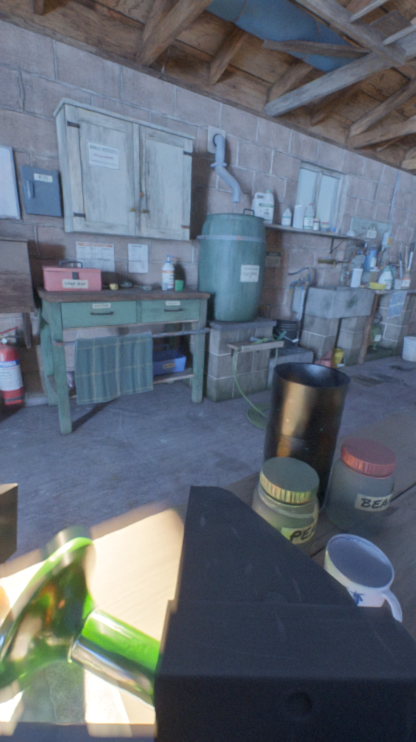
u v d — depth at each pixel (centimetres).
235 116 264.4
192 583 6.5
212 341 255.6
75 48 196.0
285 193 315.3
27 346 223.5
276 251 331.9
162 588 34.9
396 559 40.0
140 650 23.6
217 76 250.2
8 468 172.9
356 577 35.3
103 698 25.8
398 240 449.1
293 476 36.6
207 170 264.9
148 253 258.3
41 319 223.3
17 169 197.4
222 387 264.6
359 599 30.0
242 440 211.8
